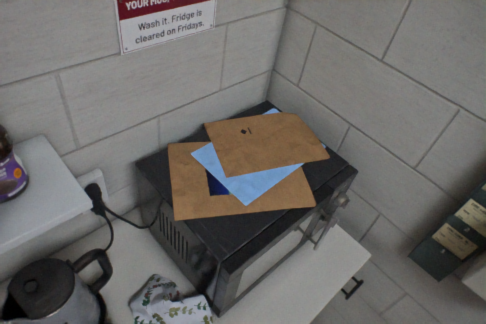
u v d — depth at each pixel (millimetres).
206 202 784
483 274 744
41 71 608
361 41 848
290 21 981
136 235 996
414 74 786
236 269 690
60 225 881
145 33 703
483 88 696
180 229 786
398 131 876
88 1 590
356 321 1357
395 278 1101
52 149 659
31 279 661
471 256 837
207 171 847
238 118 999
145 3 662
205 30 810
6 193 555
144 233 1004
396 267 1078
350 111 959
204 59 870
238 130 962
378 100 881
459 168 801
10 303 665
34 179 608
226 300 793
